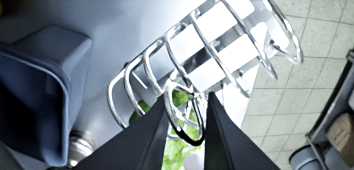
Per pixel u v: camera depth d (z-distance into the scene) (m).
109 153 0.054
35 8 0.270
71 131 0.435
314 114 1.670
